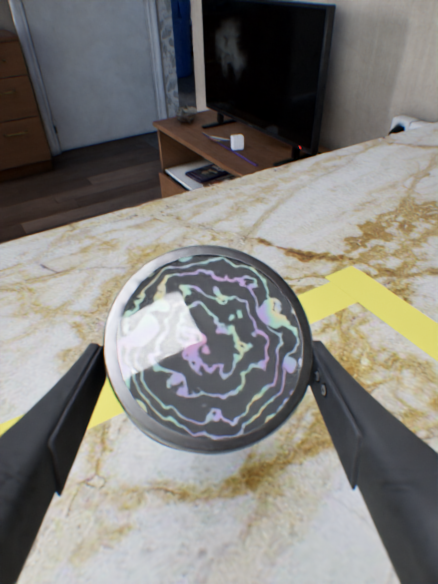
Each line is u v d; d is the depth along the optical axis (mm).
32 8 2592
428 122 1249
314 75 1298
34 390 309
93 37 2844
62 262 439
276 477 253
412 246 442
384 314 361
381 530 82
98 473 258
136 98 3206
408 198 526
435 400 292
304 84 1346
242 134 1786
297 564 217
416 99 1262
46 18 2655
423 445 87
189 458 264
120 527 233
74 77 2912
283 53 1379
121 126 3259
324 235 464
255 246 451
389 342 336
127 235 477
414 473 79
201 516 237
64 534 231
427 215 492
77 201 2499
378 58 1323
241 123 1901
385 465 83
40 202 2503
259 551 222
